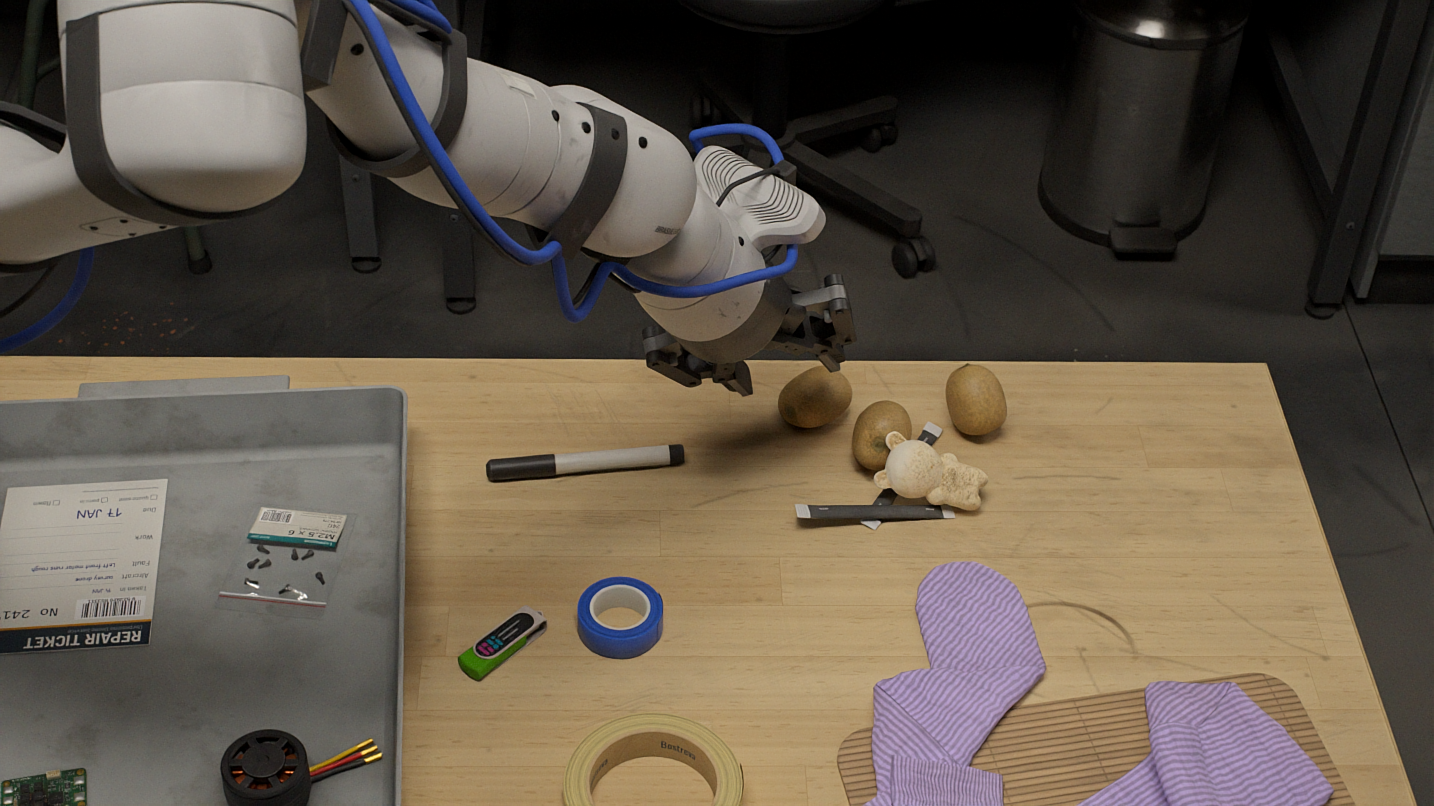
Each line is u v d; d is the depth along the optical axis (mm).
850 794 1225
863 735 1257
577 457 1416
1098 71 2886
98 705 1258
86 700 1261
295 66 817
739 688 1287
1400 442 2754
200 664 1284
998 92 3342
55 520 1370
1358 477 2702
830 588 1352
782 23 2695
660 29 3452
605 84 3327
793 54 3408
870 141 3184
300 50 881
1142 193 2978
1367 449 2742
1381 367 2866
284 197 3081
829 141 3228
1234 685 1271
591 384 1492
